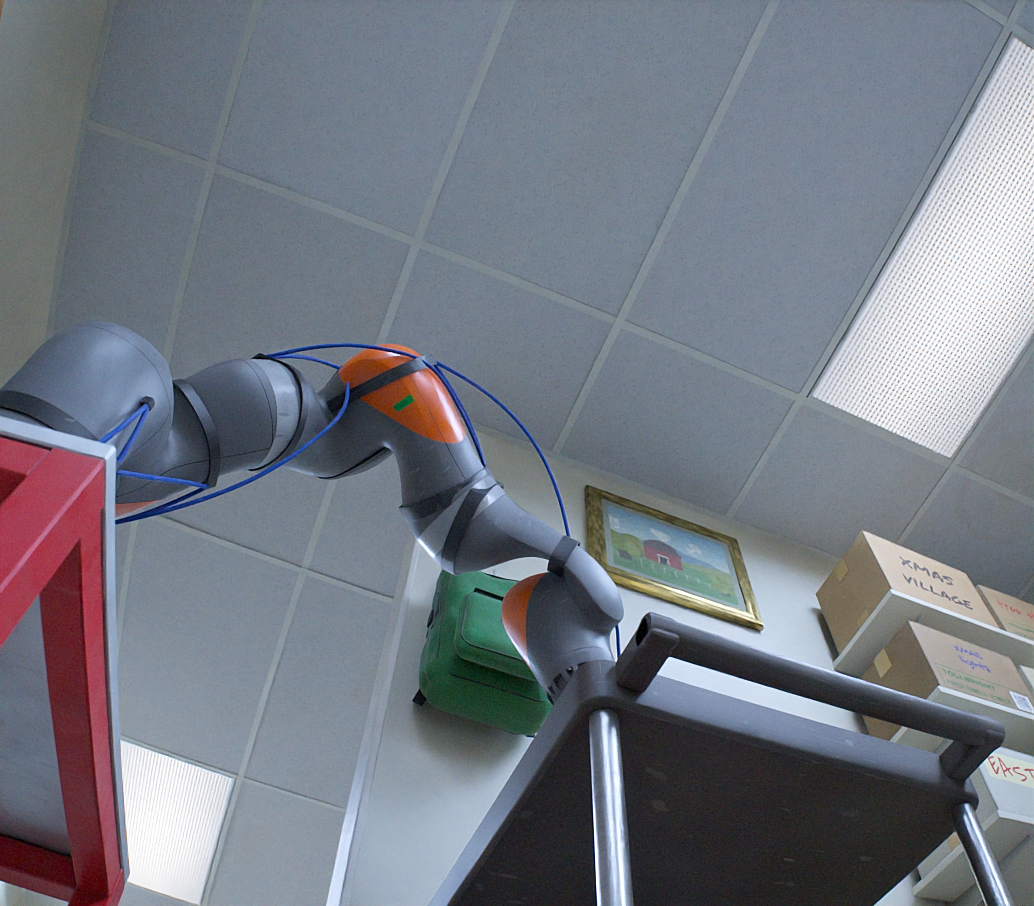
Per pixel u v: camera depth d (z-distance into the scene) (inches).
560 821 30.71
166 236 91.40
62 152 83.15
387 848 52.19
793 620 95.57
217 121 85.19
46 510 15.97
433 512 44.45
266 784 136.71
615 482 106.15
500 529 44.53
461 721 64.05
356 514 109.47
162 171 87.73
